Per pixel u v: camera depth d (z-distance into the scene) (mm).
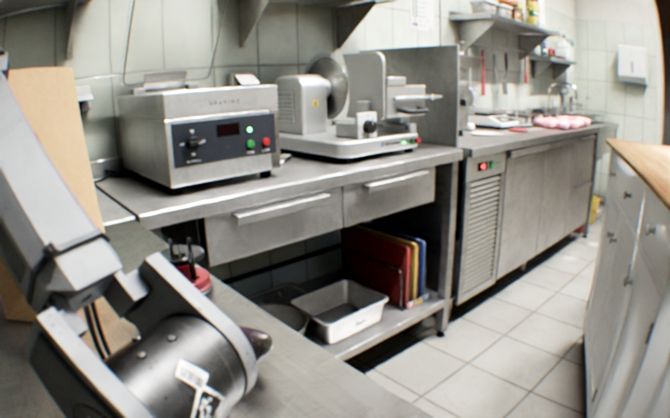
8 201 184
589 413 1235
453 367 1767
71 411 171
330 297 1885
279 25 1794
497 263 2213
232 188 1213
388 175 1502
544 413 1434
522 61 3128
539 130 2471
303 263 2160
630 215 1169
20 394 368
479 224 2009
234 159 1226
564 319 2052
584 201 2946
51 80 533
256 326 527
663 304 751
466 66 2047
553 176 2467
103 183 1353
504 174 2066
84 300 208
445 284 1903
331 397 401
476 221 1984
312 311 1830
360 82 1595
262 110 1250
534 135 2235
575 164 2686
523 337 1938
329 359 460
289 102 1704
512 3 2647
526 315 2125
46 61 1247
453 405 1540
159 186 1272
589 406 1268
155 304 230
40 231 186
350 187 1415
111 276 212
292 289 1982
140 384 170
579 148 2689
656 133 3379
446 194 1802
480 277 2130
